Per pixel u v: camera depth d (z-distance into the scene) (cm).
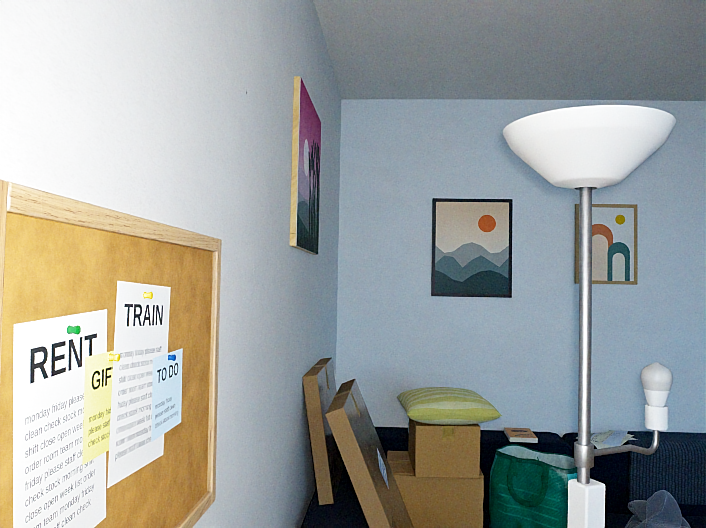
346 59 265.1
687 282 306.6
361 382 316.2
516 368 310.9
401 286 316.8
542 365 310.1
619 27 225.3
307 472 214.3
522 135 104.5
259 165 131.0
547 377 309.6
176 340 78.4
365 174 320.5
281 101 154.7
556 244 312.0
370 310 317.4
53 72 51.2
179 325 79.4
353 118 322.1
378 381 315.6
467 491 229.7
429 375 313.9
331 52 257.3
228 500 109.7
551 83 290.0
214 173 98.4
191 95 86.5
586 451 105.0
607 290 309.3
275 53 145.9
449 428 227.2
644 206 309.7
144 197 70.9
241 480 119.2
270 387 146.7
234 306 112.3
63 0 52.4
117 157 63.7
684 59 254.5
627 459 276.7
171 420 76.5
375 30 234.0
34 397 46.9
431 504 230.4
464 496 229.7
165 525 75.1
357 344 317.1
